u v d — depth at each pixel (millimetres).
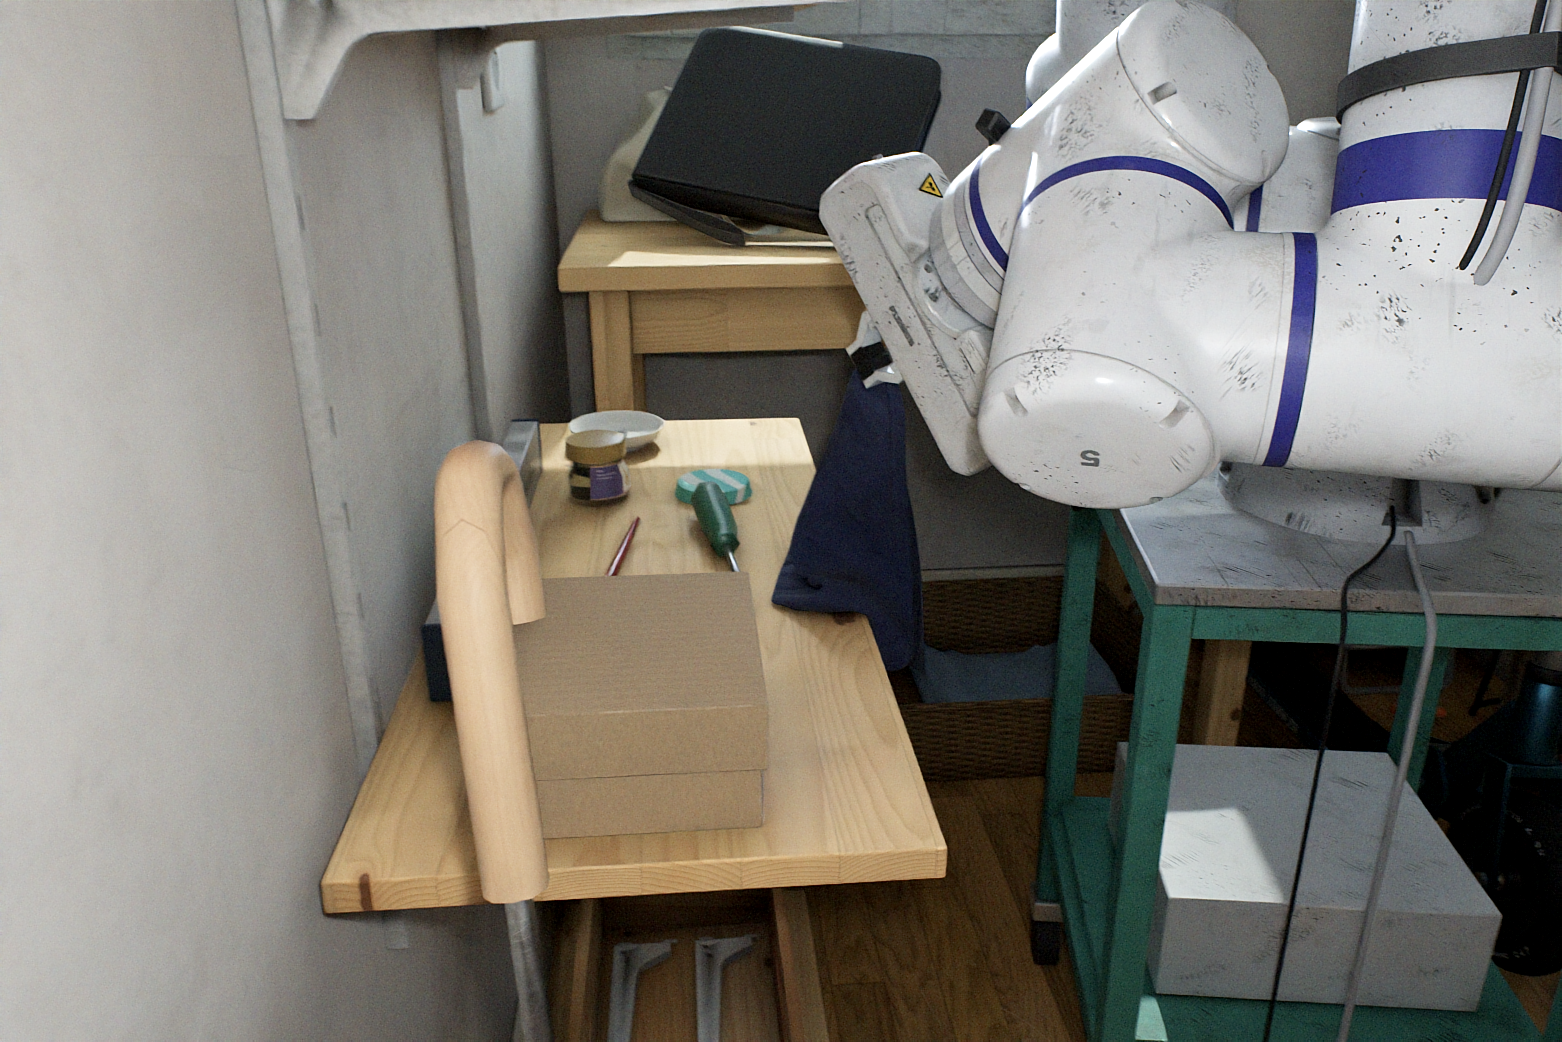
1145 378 458
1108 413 468
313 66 512
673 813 556
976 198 611
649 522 929
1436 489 835
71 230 358
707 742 540
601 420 1140
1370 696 1872
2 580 315
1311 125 829
